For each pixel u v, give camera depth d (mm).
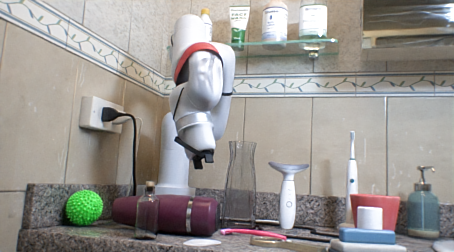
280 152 1193
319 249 647
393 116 1120
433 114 1092
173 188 1029
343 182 1130
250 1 1300
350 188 1024
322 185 1144
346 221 1021
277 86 1226
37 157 792
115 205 805
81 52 918
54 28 832
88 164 949
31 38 773
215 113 1092
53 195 808
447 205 1030
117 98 1065
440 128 1082
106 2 1012
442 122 1083
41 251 728
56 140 843
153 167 1269
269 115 1220
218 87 818
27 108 766
